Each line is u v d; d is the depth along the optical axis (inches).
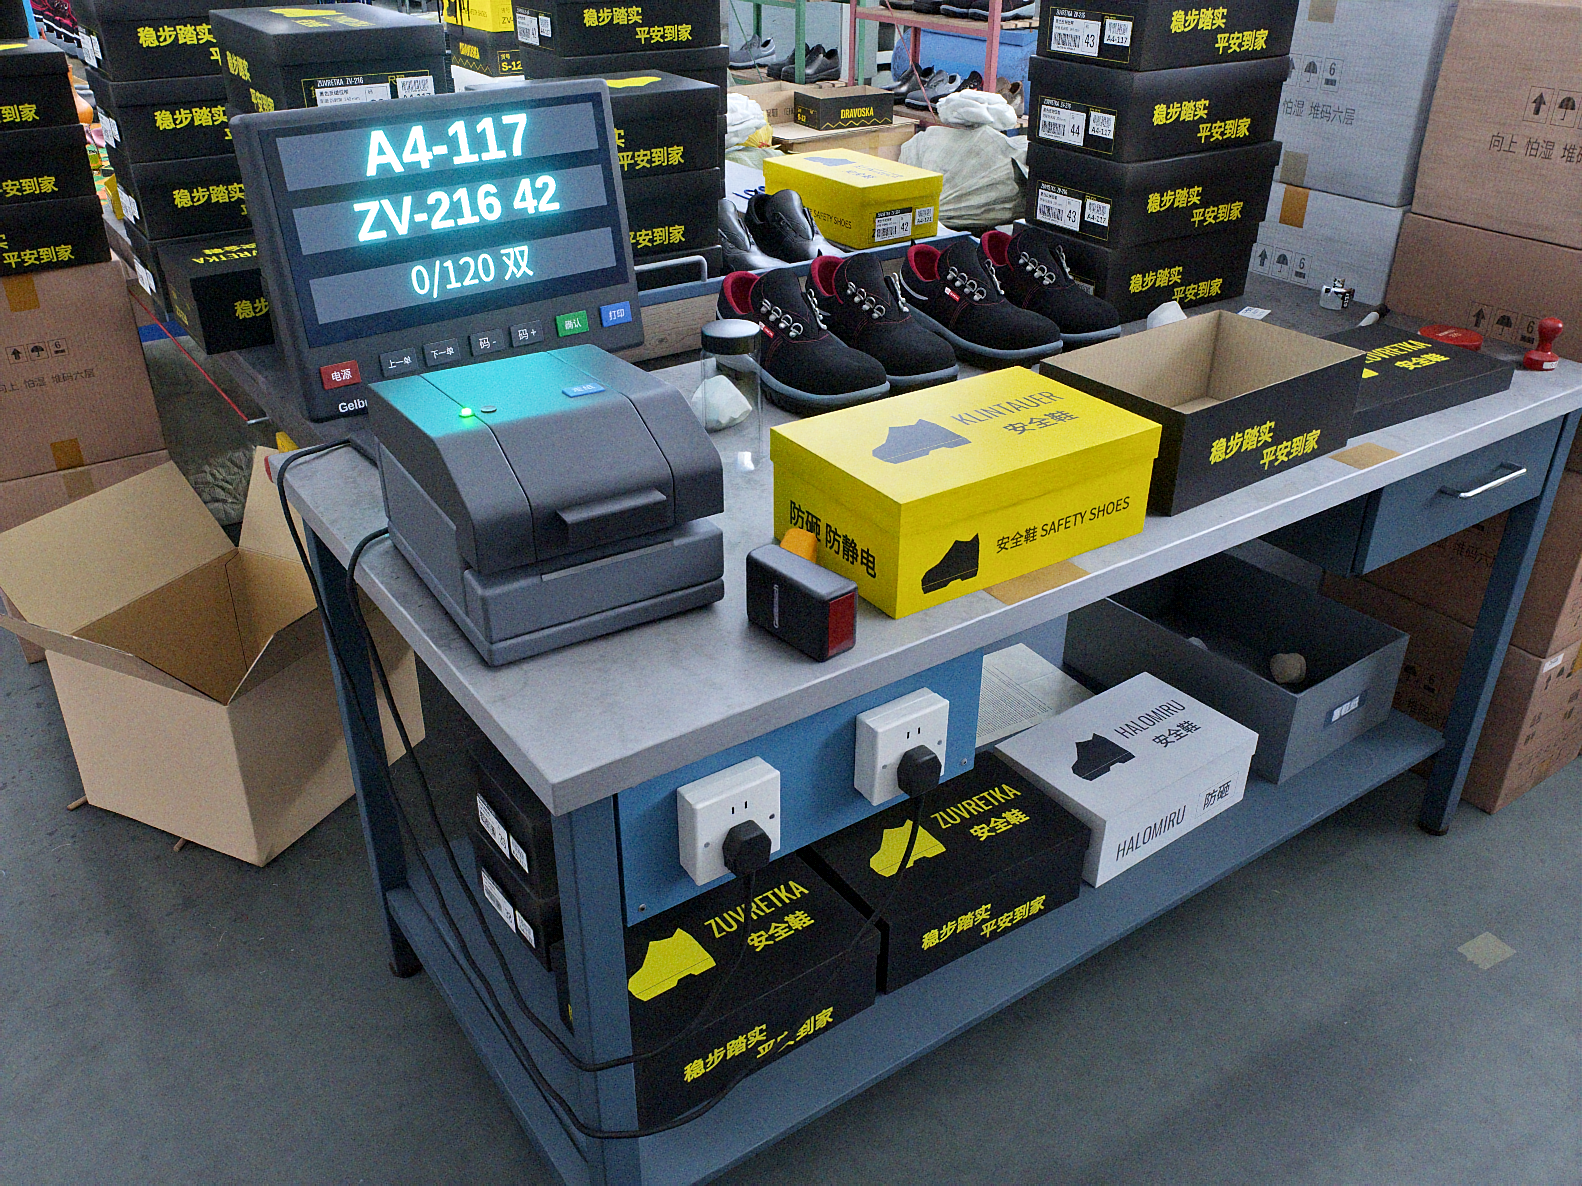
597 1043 46.02
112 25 76.95
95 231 93.35
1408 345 70.20
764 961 59.43
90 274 94.46
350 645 63.83
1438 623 86.50
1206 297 80.79
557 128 57.73
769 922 61.62
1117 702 77.80
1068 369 59.56
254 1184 62.66
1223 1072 68.68
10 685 100.21
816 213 102.57
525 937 66.29
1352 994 73.44
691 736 41.53
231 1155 64.06
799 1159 63.99
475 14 143.61
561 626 44.69
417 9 543.53
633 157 76.89
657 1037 55.57
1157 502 55.11
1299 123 85.51
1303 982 74.21
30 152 89.07
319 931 77.42
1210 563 92.49
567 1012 61.12
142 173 80.78
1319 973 74.81
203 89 80.89
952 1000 63.63
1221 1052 69.83
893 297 69.75
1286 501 56.43
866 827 67.66
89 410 98.14
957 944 65.42
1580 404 69.49
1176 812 72.84
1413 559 86.76
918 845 66.45
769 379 65.80
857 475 46.98
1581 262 72.97
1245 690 78.40
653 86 77.62
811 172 101.58
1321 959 75.77
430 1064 68.93
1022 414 52.23
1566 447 72.53
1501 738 85.05
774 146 183.00
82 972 74.51
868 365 63.21
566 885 43.17
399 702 90.92
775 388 65.37
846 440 49.79
